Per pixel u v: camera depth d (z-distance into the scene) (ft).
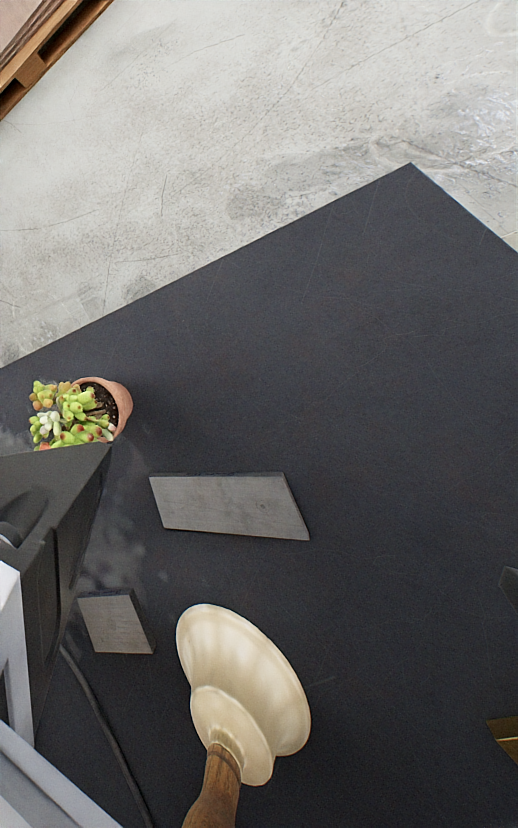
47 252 4.918
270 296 0.881
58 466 0.283
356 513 0.731
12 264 5.335
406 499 0.690
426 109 2.672
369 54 2.936
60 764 1.061
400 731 0.655
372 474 0.724
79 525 0.250
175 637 0.912
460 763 0.608
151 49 4.291
